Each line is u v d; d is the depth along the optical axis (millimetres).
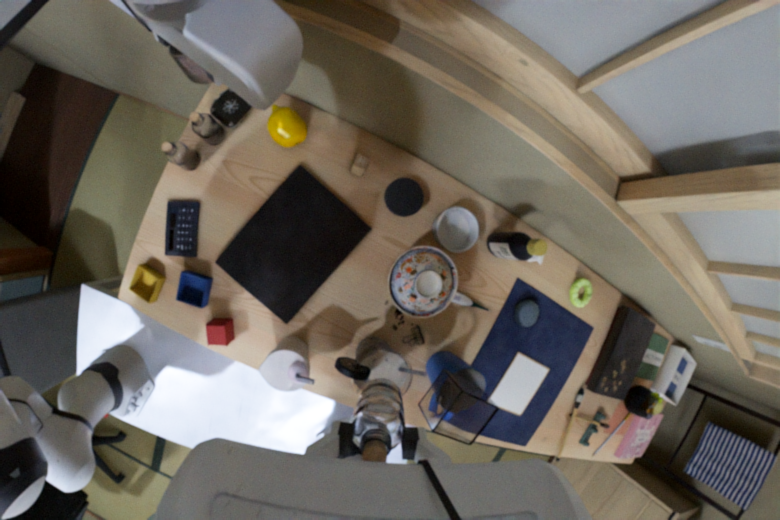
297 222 499
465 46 231
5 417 131
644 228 294
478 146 390
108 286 674
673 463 1047
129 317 611
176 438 654
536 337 607
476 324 581
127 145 1035
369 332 547
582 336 633
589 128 246
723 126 143
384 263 540
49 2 265
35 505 463
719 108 133
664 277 417
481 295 576
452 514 95
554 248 596
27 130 891
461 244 552
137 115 1027
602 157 274
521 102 257
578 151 273
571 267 609
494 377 599
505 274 581
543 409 635
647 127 213
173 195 467
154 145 1060
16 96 790
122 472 1143
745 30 69
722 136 152
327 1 218
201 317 496
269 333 518
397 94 353
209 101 460
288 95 484
